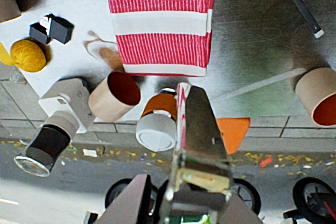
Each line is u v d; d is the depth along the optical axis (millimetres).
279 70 325
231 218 68
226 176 61
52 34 314
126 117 455
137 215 70
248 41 298
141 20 286
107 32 315
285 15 263
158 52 317
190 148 66
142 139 321
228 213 70
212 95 381
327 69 294
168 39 299
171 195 58
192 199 57
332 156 1458
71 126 353
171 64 330
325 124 299
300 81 320
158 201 71
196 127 81
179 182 58
